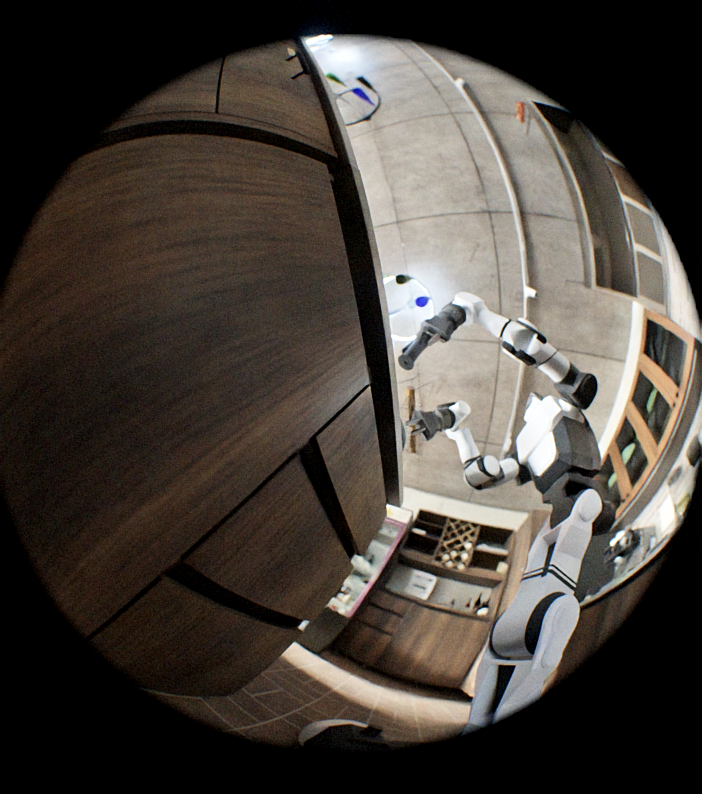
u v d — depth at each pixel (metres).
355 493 0.404
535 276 1.263
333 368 0.305
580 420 0.462
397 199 1.560
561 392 0.510
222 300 0.163
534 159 0.567
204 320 0.153
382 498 0.532
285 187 0.180
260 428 0.216
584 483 0.341
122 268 0.084
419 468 3.161
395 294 2.137
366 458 0.422
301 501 0.278
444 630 1.167
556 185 0.612
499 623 0.195
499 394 1.993
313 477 0.414
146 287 0.105
